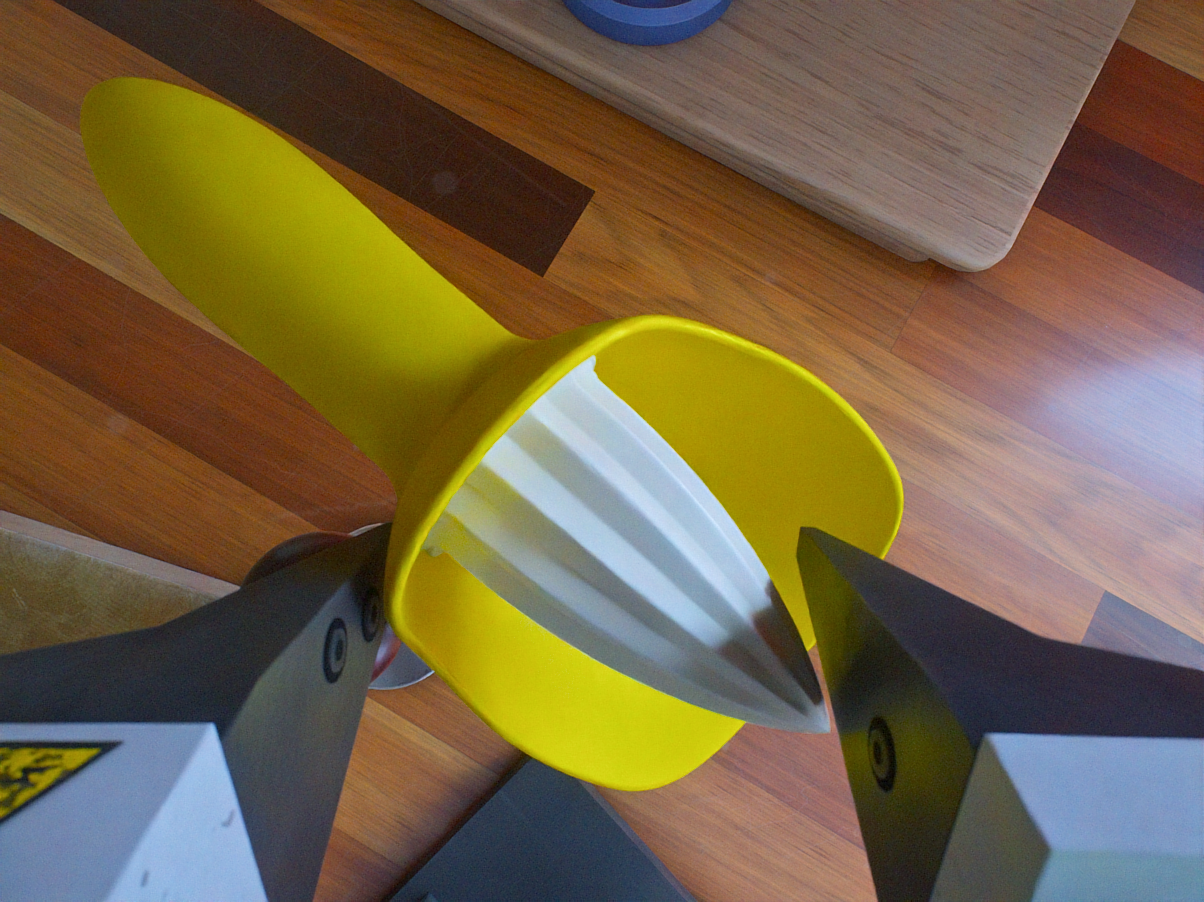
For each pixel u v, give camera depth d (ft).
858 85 0.971
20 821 0.195
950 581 0.933
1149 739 0.221
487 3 0.974
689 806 0.884
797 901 0.872
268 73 1.010
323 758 0.311
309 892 0.299
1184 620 0.934
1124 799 0.203
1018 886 0.204
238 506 0.922
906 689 0.276
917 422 0.963
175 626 0.290
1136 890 0.197
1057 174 1.021
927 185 0.953
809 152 0.955
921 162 0.957
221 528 0.917
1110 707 0.243
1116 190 1.019
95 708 0.239
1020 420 0.967
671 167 1.007
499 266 0.979
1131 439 0.967
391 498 0.929
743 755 0.895
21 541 0.813
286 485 0.928
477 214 0.989
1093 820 0.198
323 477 0.930
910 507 0.946
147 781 0.206
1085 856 0.191
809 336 0.976
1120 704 0.244
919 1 0.992
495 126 1.008
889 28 0.984
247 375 0.947
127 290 0.959
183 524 0.917
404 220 0.985
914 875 0.269
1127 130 1.033
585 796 0.835
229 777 0.234
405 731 0.888
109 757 0.213
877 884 0.304
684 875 0.873
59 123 0.991
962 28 0.987
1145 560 0.944
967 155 0.960
